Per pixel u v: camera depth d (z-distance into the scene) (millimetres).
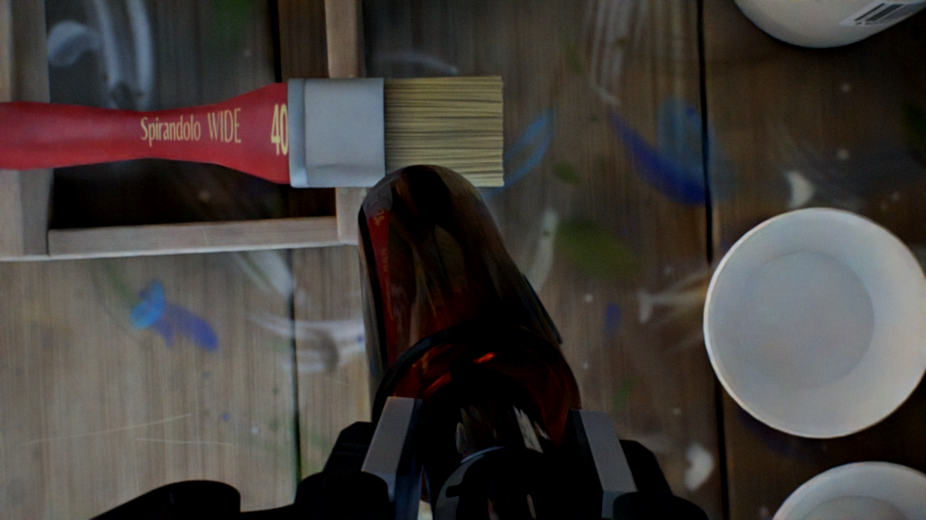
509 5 373
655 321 373
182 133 328
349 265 372
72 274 371
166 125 328
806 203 373
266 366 371
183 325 371
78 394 371
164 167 371
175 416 371
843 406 359
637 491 122
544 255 372
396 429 143
